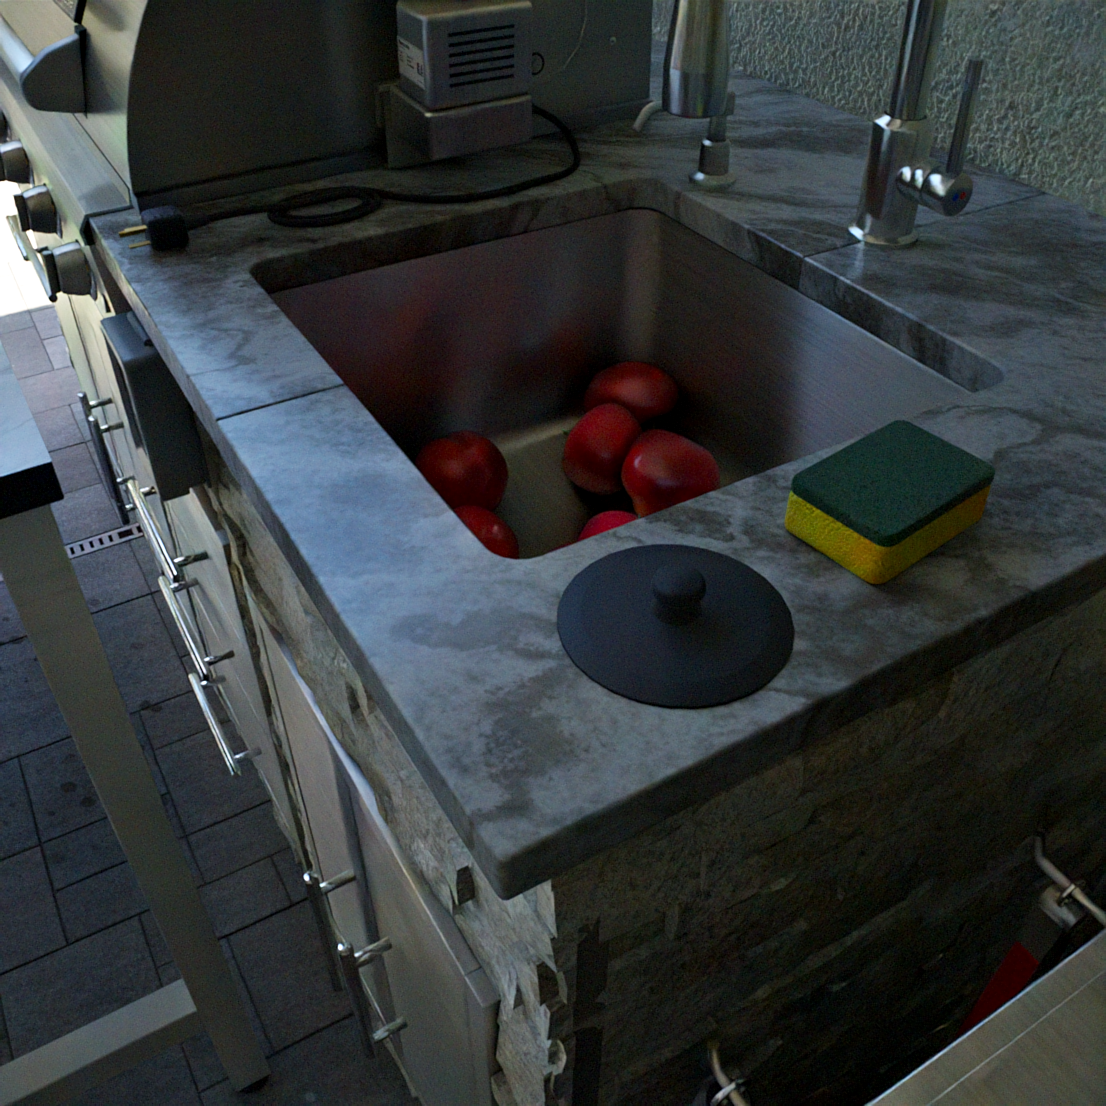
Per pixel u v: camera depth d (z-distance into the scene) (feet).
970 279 2.583
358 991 3.084
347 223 2.835
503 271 3.062
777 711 1.488
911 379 2.497
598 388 3.293
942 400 2.434
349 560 1.742
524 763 1.416
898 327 2.474
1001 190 3.058
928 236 2.786
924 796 2.159
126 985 4.365
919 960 2.814
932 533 1.715
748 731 1.460
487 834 1.329
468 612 1.646
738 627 1.591
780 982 2.311
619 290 3.325
